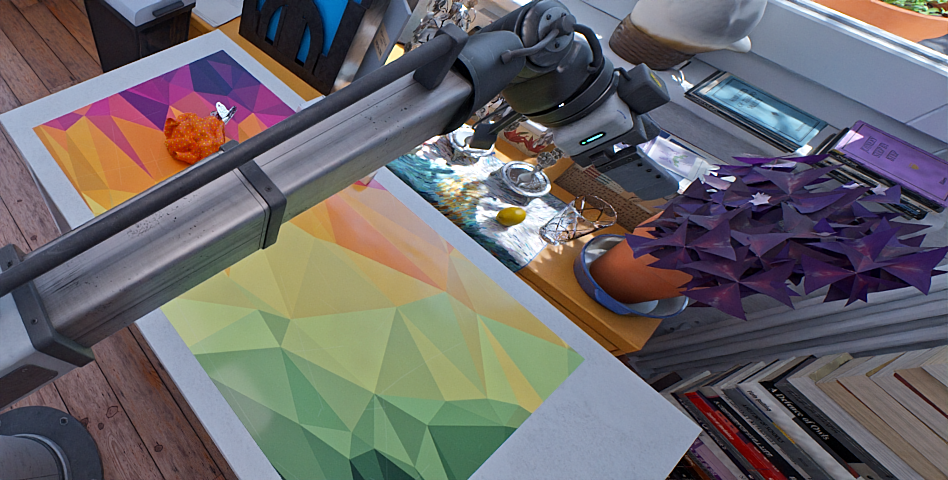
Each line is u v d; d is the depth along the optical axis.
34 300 0.275
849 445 0.621
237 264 0.711
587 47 0.351
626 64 0.921
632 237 0.682
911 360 0.569
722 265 0.579
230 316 0.664
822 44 0.775
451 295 0.691
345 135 0.320
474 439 0.580
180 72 0.963
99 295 0.281
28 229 1.606
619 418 0.599
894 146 0.743
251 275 0.701
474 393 0.611
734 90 0.840
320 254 0.725
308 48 1.084
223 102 0.915
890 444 0.581
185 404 1.295
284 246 0.732
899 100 0.741
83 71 2.085
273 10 1.089
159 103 0.909
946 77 0.694
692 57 0.929
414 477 0.554
